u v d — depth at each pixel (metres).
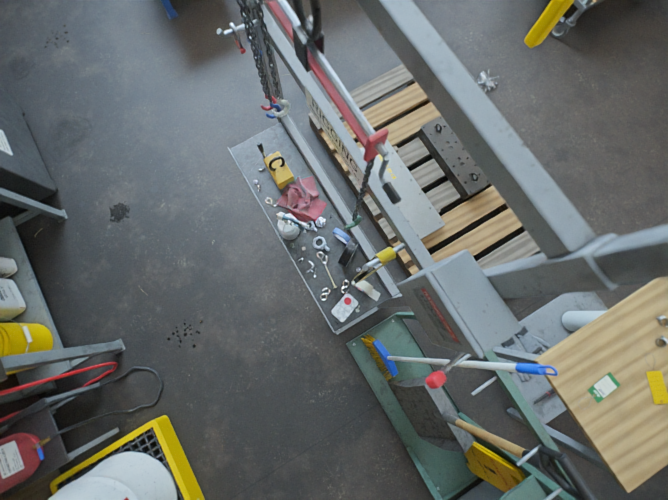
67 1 2.713
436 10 2.657
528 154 0.425
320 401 2.066
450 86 0.446
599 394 1.289
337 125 1.021
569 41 2.585
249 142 1.757
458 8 2.659
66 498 1.421
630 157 2.380
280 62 2.573
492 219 2.153
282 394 2.077
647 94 2.482
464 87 0.446
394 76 2.379
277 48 1.096
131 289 2.222
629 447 1.251
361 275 1.293
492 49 2.577
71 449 2.024
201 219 2.318
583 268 0.388
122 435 2.038
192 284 2.224
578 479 0.896
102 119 2.487
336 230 1.567
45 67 2.585
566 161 2.379
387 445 2.011
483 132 0.432
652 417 1.271
